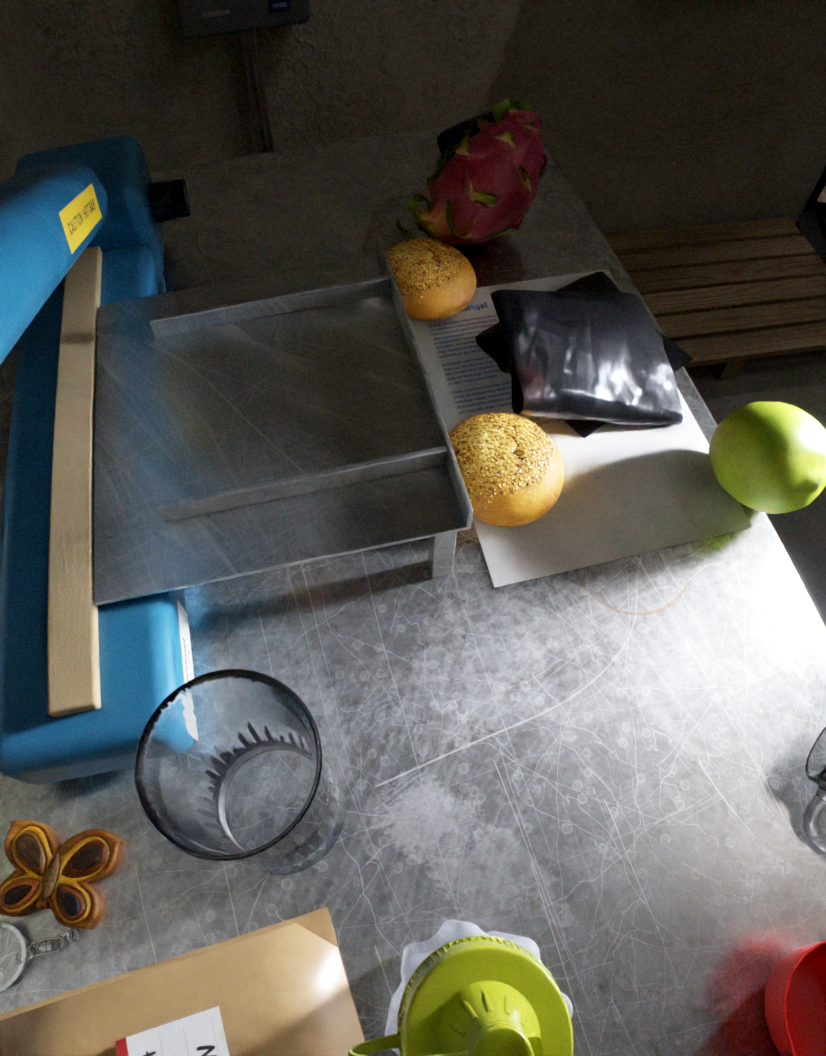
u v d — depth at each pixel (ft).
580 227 1.843
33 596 1.112
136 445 1.233
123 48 3.756
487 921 1.019
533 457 1.312
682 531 1.359
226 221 1.873
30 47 3.462
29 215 0.947
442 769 1.140
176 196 1.656
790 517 4.615
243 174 1.989
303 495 1.174
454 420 1.503
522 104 1.651
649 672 1.218
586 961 0.986
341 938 1.010
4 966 0.984
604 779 1.125
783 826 1.076
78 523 1.152
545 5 4.071
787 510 1.274
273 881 1.052
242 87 4.123
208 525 1.147
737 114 5.016
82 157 1.548
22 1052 0.877
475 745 1.160
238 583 1.317
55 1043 0.875
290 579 1.320
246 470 1.202
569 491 1.409
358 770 1.141
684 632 1.254
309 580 1.319
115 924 1.017
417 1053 0.616
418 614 1.282
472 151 1.603
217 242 1.827
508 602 1.291
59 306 1.463
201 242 1.829
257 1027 0.882
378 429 1.242
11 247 0.837
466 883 1.048
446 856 1.070
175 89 4.032
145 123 4.164
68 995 0.963
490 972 0.651
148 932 1.012
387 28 4.008
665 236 5.681
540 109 4.691
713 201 5.723
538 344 1.411
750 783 1.113
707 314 5.201
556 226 1.844
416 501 1.166
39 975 0.979
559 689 1.206
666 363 1.491
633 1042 0.930
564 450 1.461
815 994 0.948
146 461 1.215
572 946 0.998
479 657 1.238
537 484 1.309
